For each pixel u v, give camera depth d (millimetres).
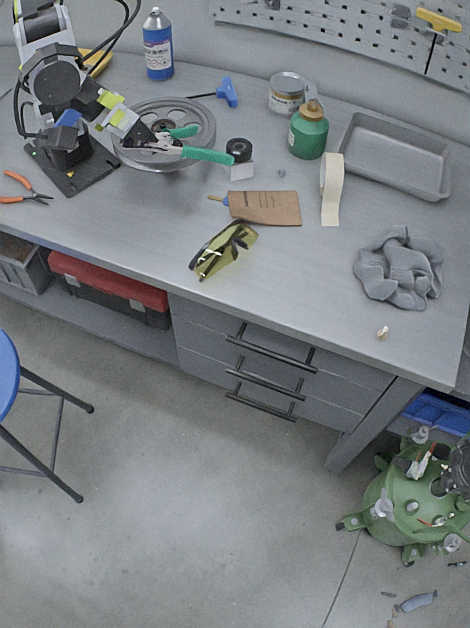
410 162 984
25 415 1582
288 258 859
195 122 934
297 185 941
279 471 1520
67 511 1438
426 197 922
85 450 1536
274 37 1007
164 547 1400
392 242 844
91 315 1551
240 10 951
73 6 1076
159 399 1625
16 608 1260
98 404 1611
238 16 967
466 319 810
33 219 895
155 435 1567
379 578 1353
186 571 1366
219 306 830
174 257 856
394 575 1356
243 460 1535
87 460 1520
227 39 1055
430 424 1459
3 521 1405
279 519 1448
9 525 1400
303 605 1318
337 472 1476
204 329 997
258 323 826
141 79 1107
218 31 1043
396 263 820
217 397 1633
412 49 874
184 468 1519
